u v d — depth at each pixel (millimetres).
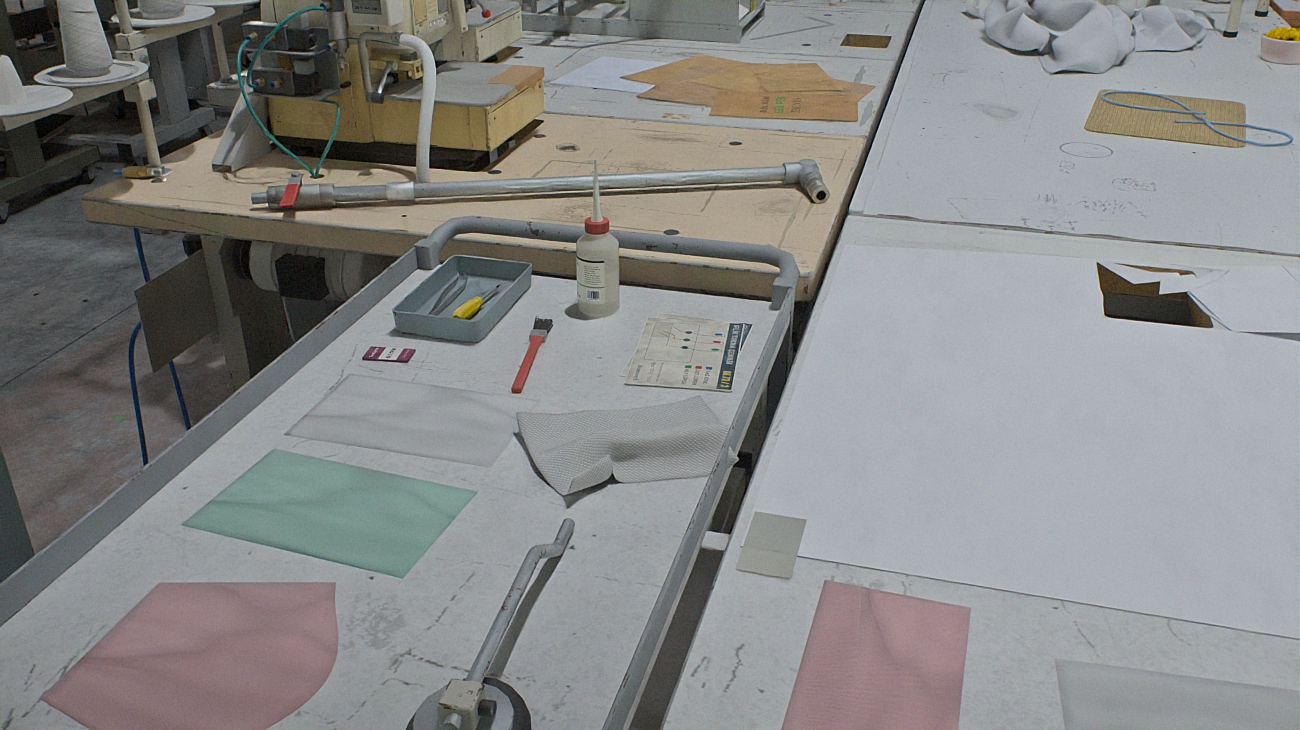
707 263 1410
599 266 1214
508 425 1040
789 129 1914
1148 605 855
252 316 1989
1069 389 1147
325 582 843
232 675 757
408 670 762
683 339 1189
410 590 835
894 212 1597
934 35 2611
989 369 1184
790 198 1614
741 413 1012
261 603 822
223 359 2883
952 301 1332
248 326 1981
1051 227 1545
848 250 1471
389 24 1614
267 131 1637
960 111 2052
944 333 1258
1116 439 1063
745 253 1316
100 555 873
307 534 894
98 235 3634
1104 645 819
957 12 2846
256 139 1762
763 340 1192
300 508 925
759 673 794
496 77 1800
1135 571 890
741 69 2260
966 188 1686
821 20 2701
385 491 947
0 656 775
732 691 779
